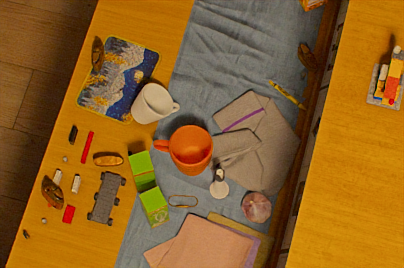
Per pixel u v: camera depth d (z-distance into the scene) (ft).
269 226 5.527
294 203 5.502
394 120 4.221
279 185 5.603
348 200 4.086
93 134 5.727
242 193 5.601
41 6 8.812
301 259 3.993
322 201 4.086
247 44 5.959
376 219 4.055
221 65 5.907
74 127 5.697
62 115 5.795
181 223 5.537
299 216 4.062
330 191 4.102
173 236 5.507
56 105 8.445
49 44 8.667
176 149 5.594
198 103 5.813
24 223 5.547
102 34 5.996
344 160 4.153
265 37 5.976
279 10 6.046
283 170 5.630
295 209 5.462
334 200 4.087
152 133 5.748
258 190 5.522
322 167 4.142
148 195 5.227
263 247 5.434
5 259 7.937
